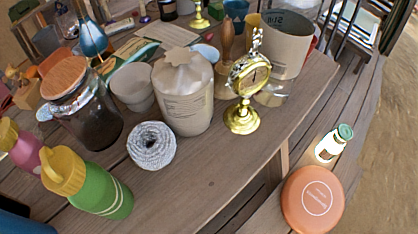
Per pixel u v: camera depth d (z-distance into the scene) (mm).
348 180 579
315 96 412
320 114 1285
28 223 184
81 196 179
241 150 345
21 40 1044
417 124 1192
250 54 252
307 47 273
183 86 261
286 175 611
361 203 905
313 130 1214
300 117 381
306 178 572
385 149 1094
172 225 273
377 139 1147
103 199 203
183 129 331
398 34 1464
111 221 272
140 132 316
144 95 330
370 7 1913
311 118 1267
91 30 423
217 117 385
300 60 290
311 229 479
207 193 303
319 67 468
